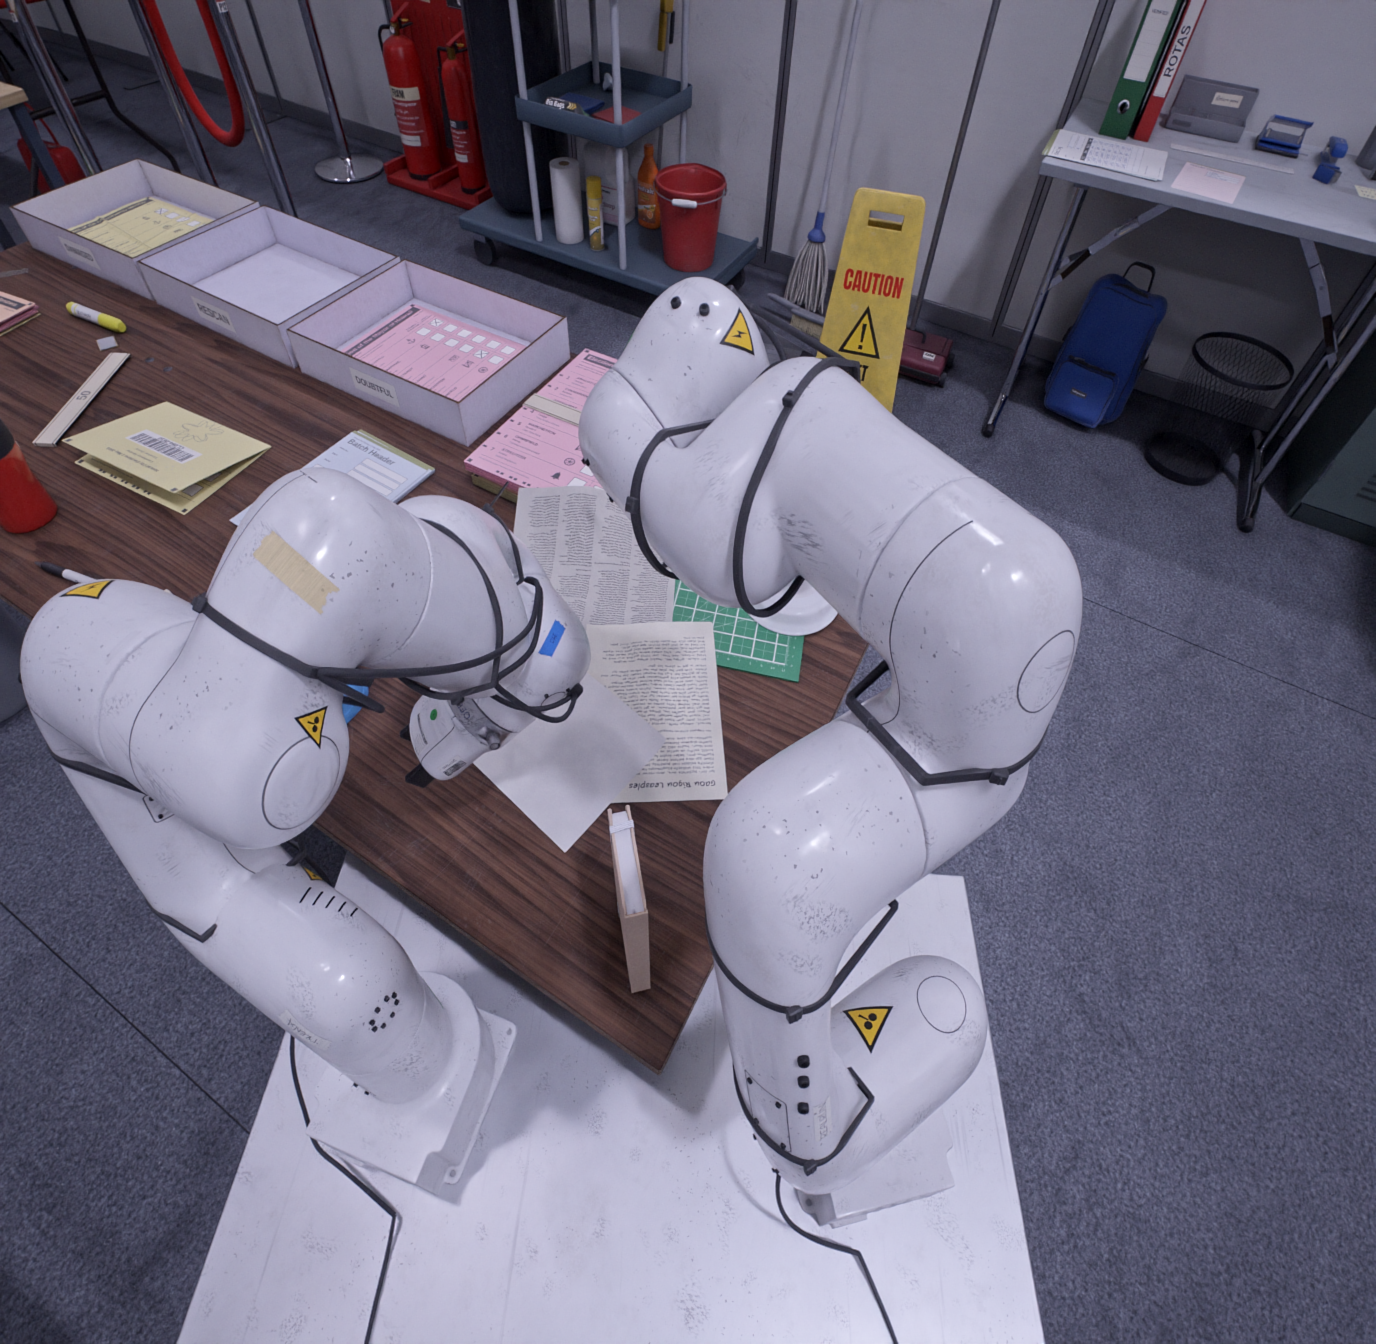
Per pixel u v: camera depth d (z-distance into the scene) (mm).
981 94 2309
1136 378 2314
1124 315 2215
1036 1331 573
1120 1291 1109
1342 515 2132
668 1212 610
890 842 300
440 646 387
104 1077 1227
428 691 434
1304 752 1705
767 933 296
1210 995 1372
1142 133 1938
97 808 389
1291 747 1712
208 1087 1224
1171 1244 1146
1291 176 1834
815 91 2541
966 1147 645
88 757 360
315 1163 620
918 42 2310
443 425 989
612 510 870
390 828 662
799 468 317
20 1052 1245
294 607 300
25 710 1646
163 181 1373
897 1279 589
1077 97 2193
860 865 295
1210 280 2303
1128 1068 1292
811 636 814
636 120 2340
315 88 3671
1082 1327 1083
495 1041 677
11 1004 1289
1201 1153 1220
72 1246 1096
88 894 1407
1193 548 2113
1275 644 1903
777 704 758
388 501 348
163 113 3836
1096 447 2386
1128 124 1926
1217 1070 1296
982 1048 446
